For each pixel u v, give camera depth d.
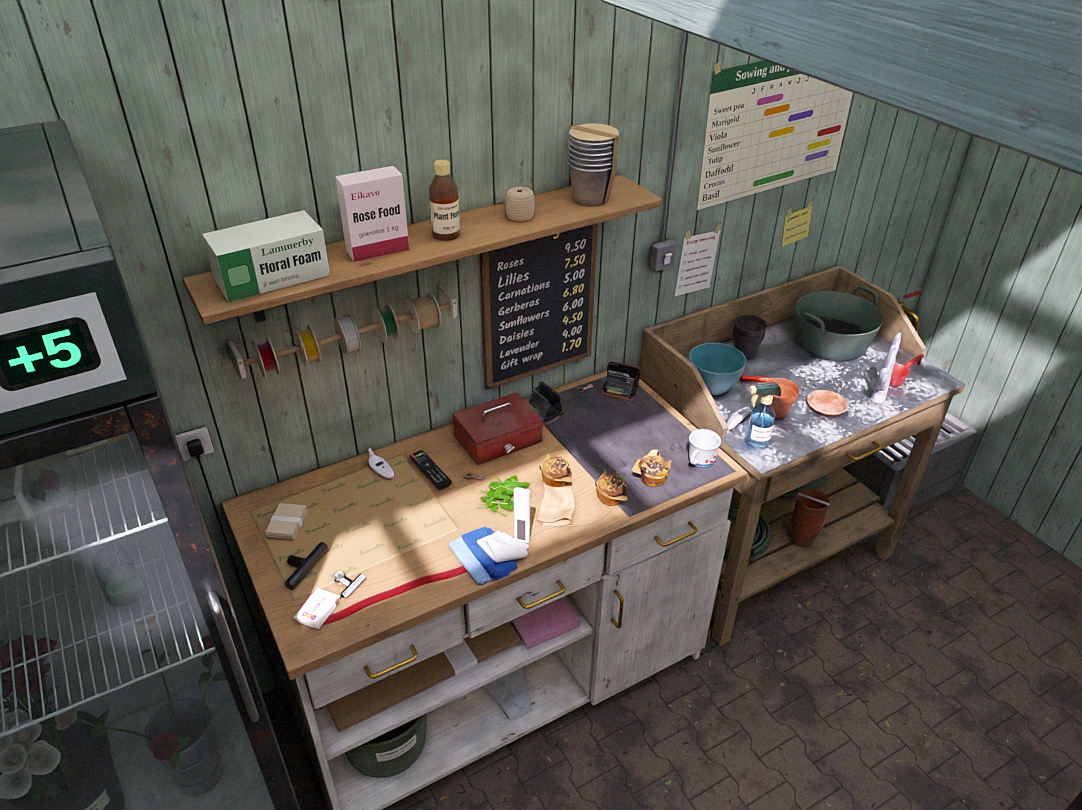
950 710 2.811
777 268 2.980
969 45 0.448
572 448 2.496
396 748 2.414
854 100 2.716
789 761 2.671
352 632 1.974
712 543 2.546
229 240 1.824
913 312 3.272
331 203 2.015
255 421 2.241
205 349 2.058
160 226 1.847
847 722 2.777
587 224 2.181
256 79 1.782
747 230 2.796
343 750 2.217
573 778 2.628
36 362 1.188
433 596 2.058
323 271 1.921
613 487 2.261
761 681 2.902
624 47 2.185
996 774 2.635
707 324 2.919
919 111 0.486
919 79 0.480
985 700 2.841
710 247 2.747
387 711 2.300
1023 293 3.137
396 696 2.307
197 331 2.022
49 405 1.232
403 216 1.979
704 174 2.561
